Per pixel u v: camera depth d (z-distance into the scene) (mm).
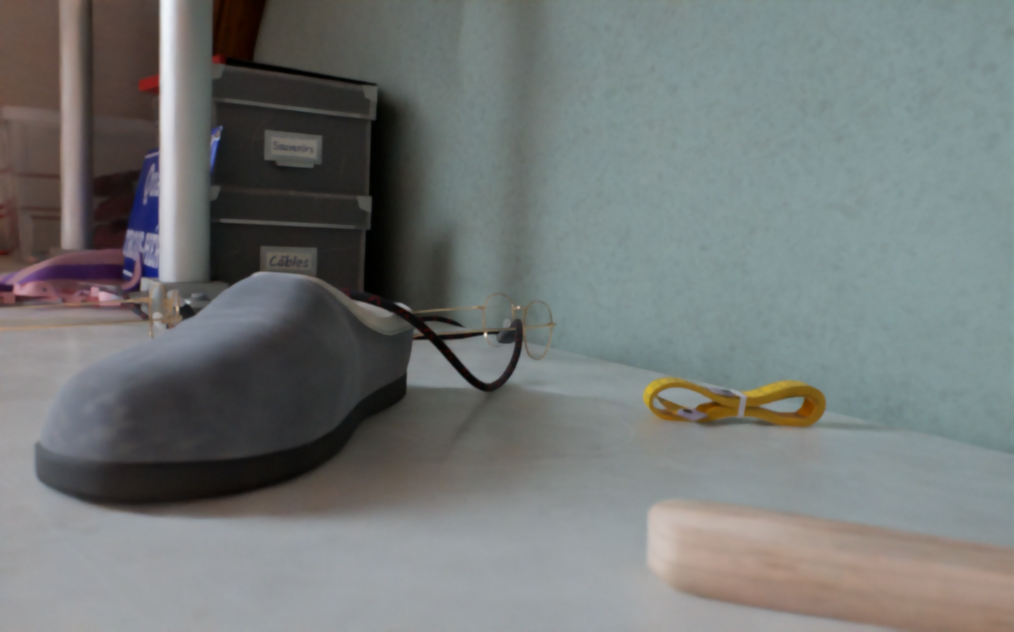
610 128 755
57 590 224
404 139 1066
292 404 325
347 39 1194
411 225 1057
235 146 959
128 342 653
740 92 637
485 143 918
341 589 234
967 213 503
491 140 908
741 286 641
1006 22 482
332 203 1023
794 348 604
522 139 863
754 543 233
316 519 287
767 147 618
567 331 811
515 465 366
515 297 879
